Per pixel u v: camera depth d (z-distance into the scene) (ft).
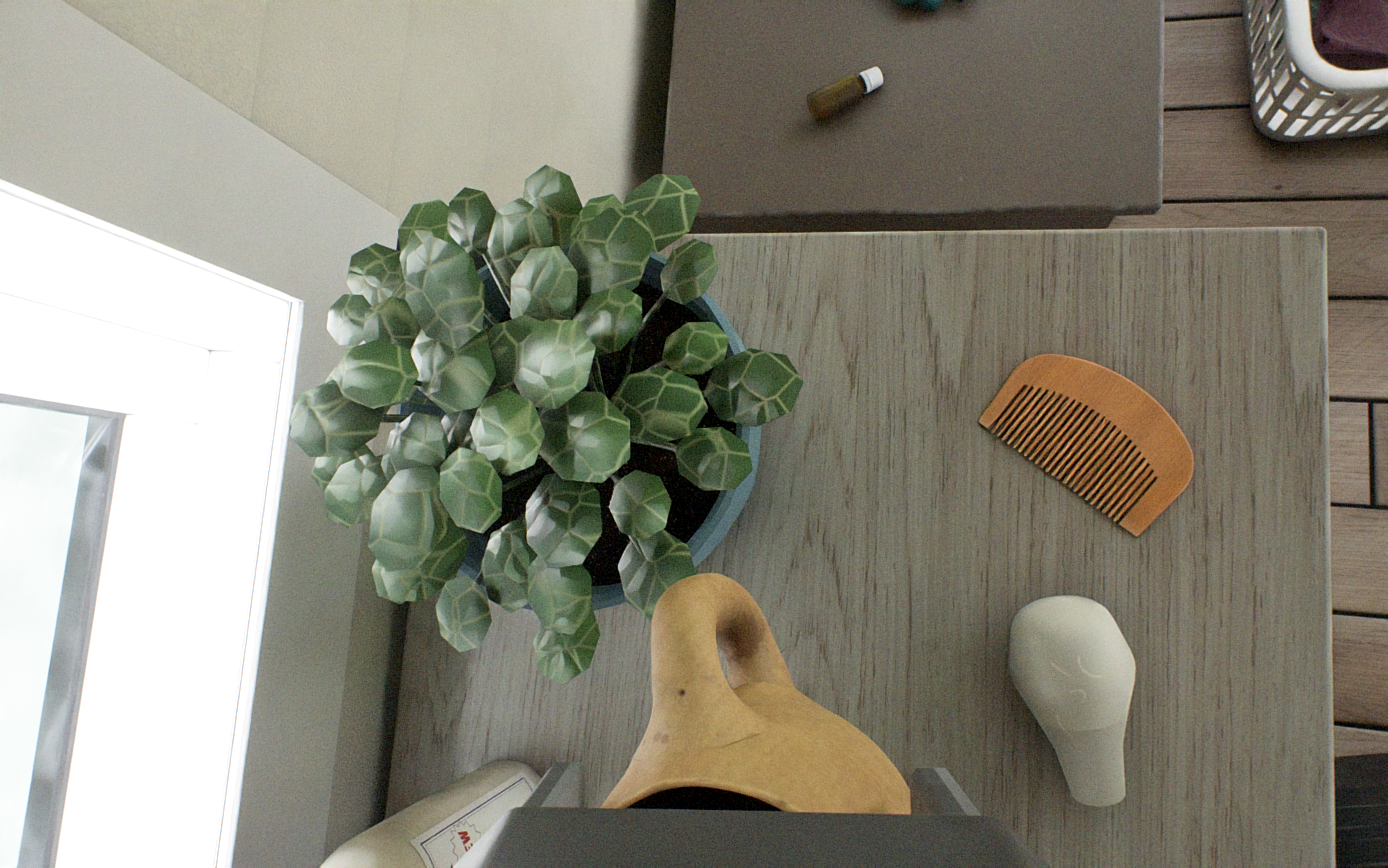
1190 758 1.409
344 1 1.581
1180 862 1.393
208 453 1.373
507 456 0.903
